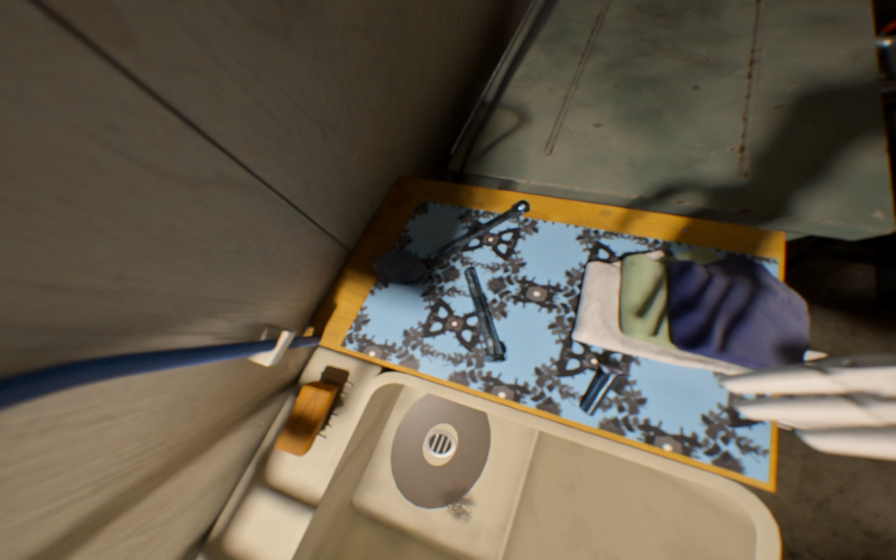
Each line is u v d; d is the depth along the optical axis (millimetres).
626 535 253
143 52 74
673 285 179
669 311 175
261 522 213
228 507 220
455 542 428
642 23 310
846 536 730
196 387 144
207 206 109
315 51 126
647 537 236
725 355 154
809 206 206
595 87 282
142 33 73
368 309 227
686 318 164
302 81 126
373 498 465
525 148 264
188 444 156
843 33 265
